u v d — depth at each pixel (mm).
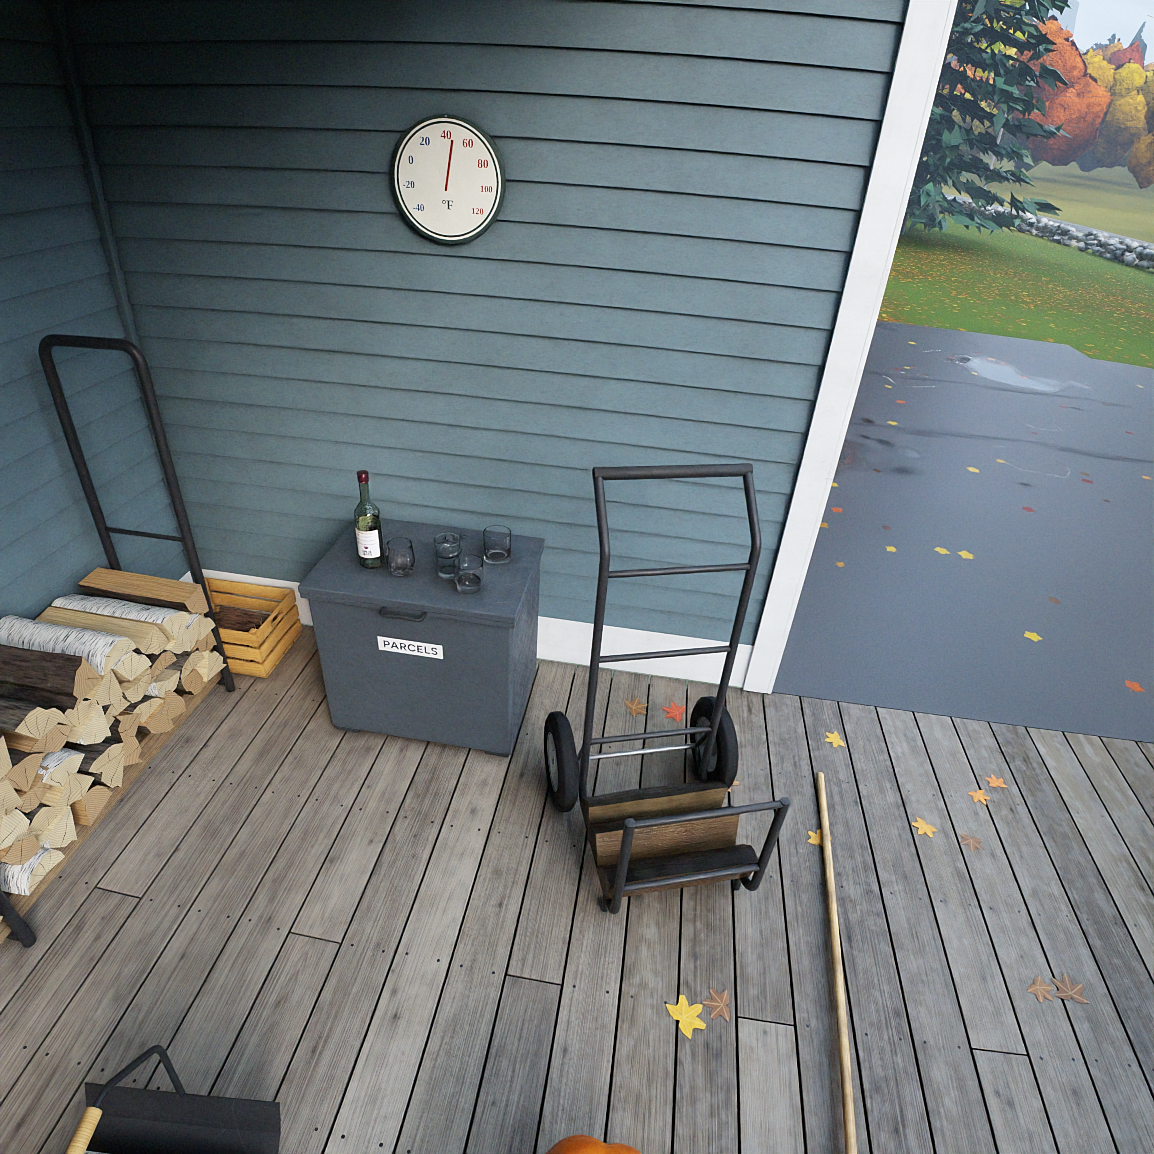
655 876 1738
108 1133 1273
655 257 1868
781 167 1708
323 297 2065
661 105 1675
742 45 1576
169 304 2141
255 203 1937
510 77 1684
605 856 1855
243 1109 1284
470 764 2242
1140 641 3030
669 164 1742
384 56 1698
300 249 1999
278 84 1768
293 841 1958
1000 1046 1579
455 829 2031
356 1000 1606
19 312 1799
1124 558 3690
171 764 2156
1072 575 3494
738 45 1577
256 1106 1284
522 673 2268
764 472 2158
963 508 4083
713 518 2274
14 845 1532
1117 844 2089
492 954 1724
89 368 2073
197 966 1640
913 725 2505
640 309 1955
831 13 1512
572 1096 1465
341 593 1967
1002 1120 1444
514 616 1919
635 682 2622
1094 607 3248
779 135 1668
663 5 1561
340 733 2317
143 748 2042
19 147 1705
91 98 1840
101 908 1740
